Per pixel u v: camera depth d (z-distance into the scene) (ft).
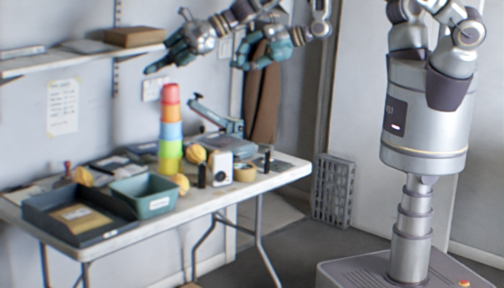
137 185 8.057
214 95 10.856
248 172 9.040
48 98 8.106
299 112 14.663
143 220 7.636
